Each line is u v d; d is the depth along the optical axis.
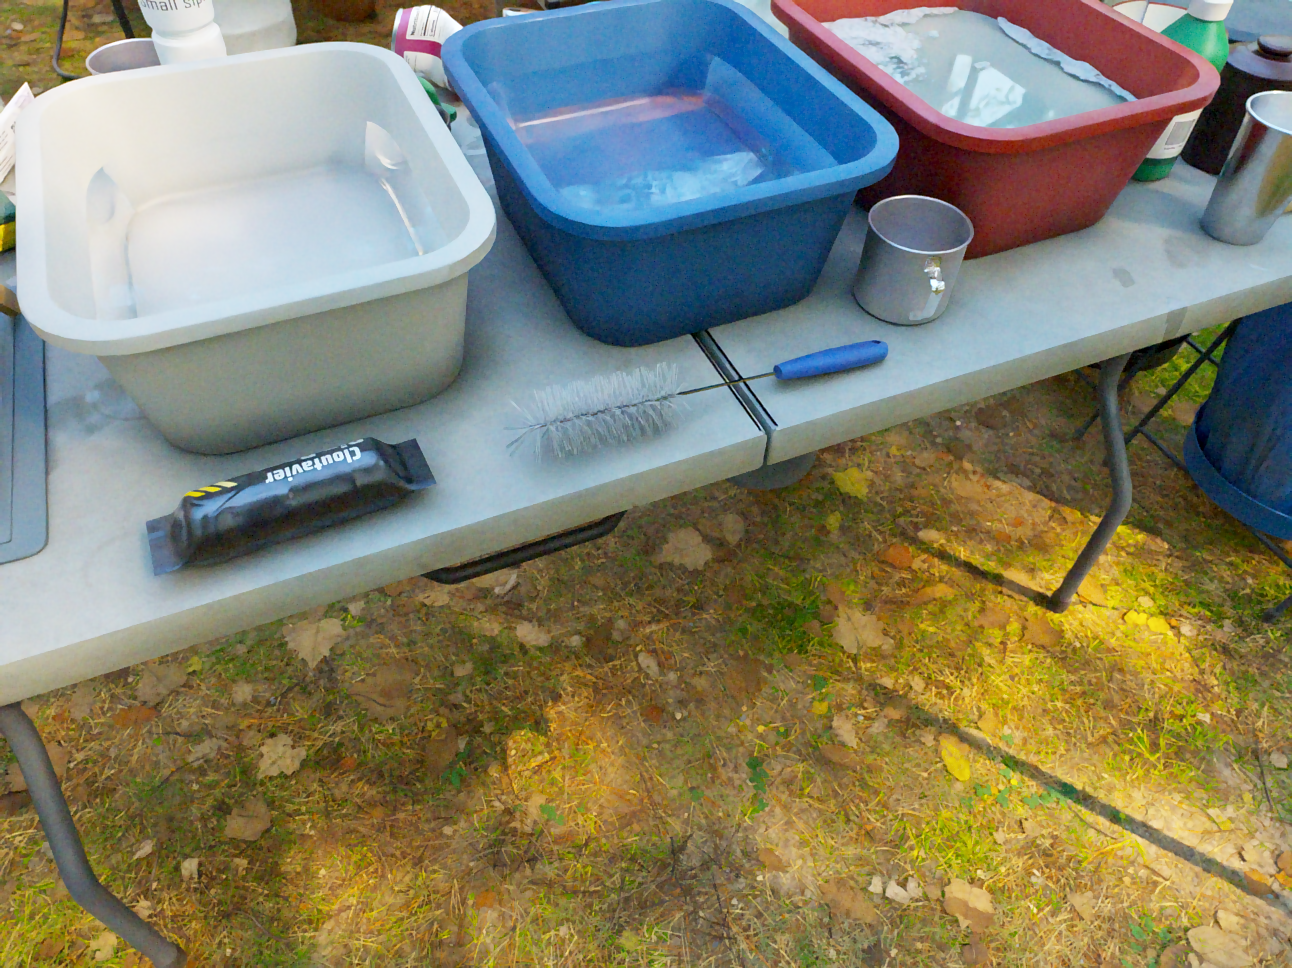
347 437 0.725
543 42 0.909
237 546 0.621
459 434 0.731
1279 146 0.848
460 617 1.485
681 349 0.806
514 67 0.912
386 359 0.695
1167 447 1.778
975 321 0.841
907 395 0.782
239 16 2.458
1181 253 0.920
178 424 0.673
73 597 0.621
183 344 0.610
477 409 0.750
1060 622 1.506
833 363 0.769
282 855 1.232
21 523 0.656
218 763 1.314
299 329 0.639
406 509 0.678
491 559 0.759
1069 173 0.853
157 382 0.631
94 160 0.802
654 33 0.949
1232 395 1.482
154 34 0.880
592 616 1.491
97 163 0.805
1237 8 1.366
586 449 0.702
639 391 0.769
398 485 0.651
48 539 0.653
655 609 1.504
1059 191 0.870
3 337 0.788
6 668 0.591
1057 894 1.223
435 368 0.729
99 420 0.731
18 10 2.945
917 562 1.580
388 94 0.839
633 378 0.704
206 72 0.812
